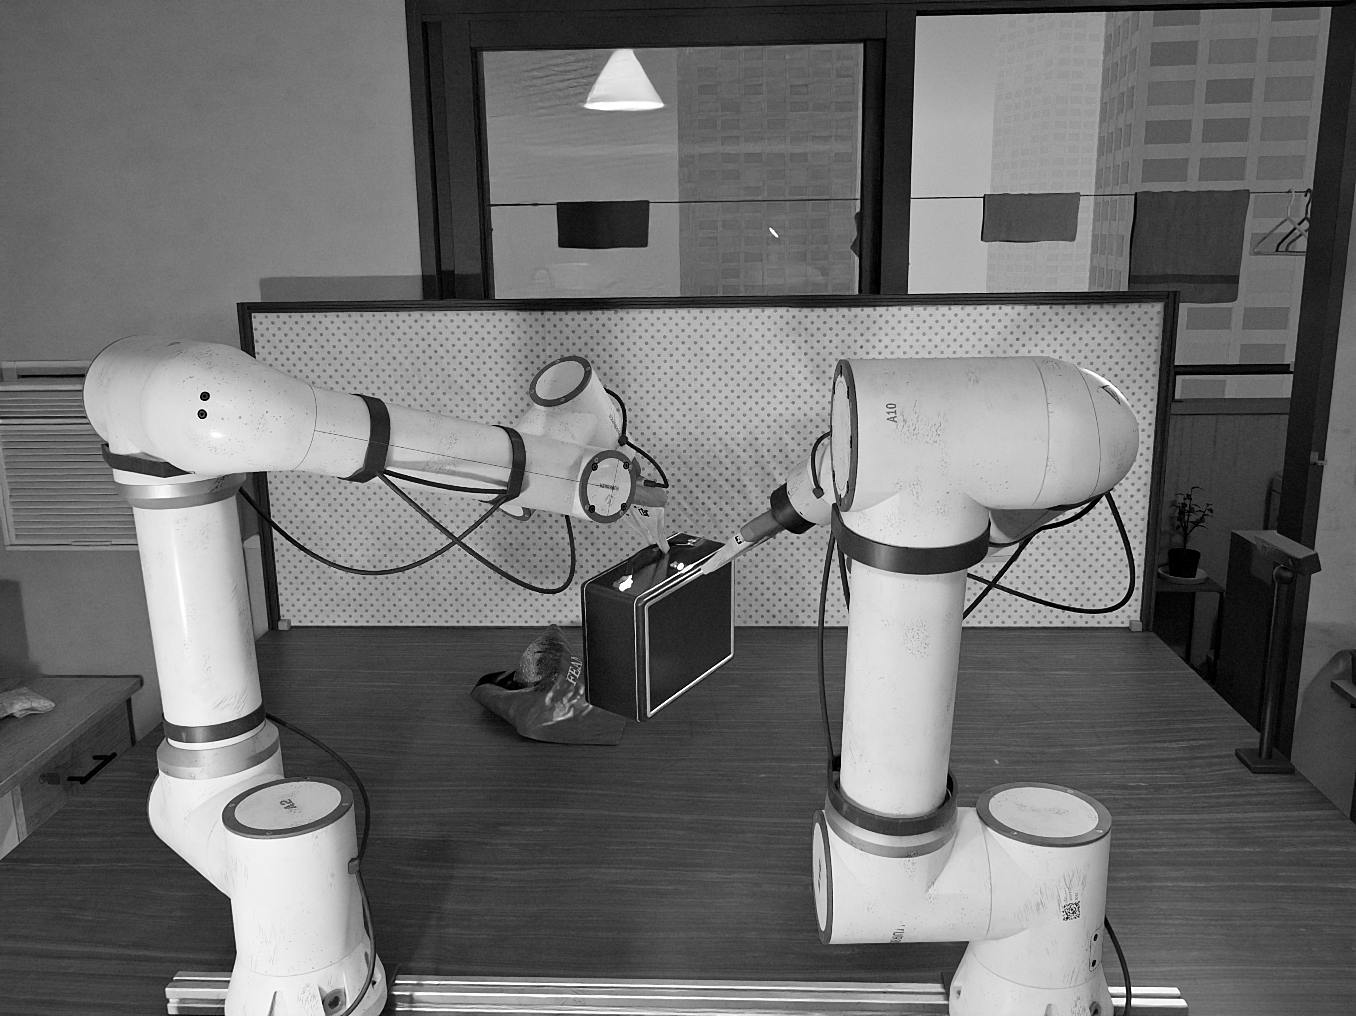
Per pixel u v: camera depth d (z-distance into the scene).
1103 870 1.029
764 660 2.144
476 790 1.658
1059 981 1.033
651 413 2.234
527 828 1.550
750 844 1.500
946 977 1.169
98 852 1.505
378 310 2.194
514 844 1.509
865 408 0.843
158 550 1.090
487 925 1.333
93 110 2.302
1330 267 2.275
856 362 0.875
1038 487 0.860
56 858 1.492
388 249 2.341
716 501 2.267
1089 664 2.100
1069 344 2.167
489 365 2.227
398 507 2.300
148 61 2.277
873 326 2.177
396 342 2.226
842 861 1.020
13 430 2.319
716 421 2.231
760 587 2.302
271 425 0.990
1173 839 1.497
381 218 2.327
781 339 2.190
